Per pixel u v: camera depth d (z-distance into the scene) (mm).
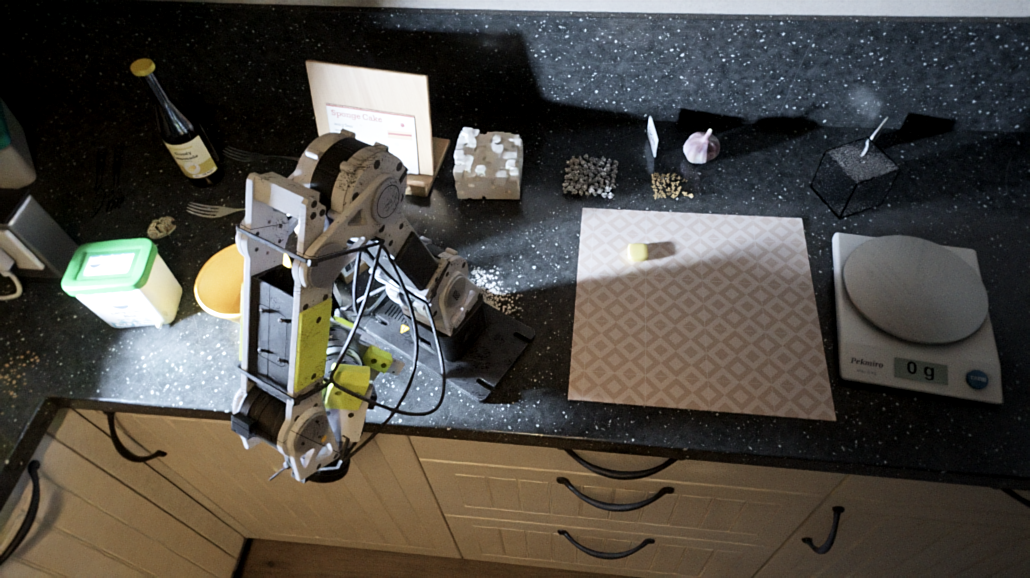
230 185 1156
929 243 973
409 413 697
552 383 909
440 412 891
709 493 1018
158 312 965
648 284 994
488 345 935
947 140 1139
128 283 901
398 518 1303
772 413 868
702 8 1037
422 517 1281
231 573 1506
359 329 877
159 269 959
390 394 910
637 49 1089
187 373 944
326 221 600
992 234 1021
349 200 582
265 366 628
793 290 976
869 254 966
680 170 1128
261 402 649
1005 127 1137
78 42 1202
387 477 1118
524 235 1062
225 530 1468
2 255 976
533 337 943
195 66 1216
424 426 883
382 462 1063
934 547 1097
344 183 582
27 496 943
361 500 1235
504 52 1120
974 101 1103
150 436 1077
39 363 965
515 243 1053
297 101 1255
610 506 1003
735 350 923
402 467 1072
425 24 1094
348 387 696
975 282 931
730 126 1185
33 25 1184
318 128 1130
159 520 1237
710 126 1187
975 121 1133
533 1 1058
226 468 1167
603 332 950
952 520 994
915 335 887
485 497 1147
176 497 1284
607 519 1175
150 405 921
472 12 1074
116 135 1244
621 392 894
